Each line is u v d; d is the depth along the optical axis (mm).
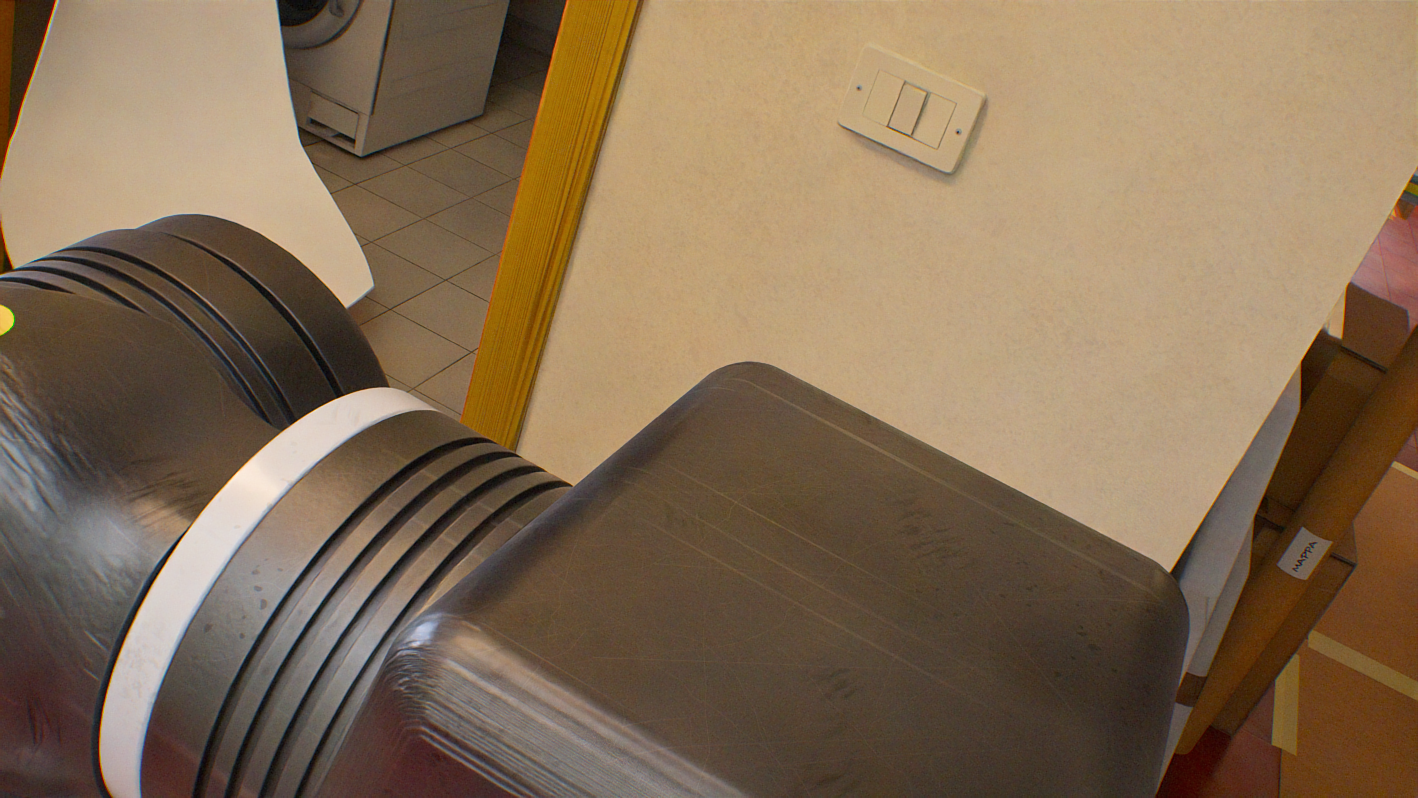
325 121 3109
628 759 158
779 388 243
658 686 167
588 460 1432
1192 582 1334
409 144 3303
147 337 232
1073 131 1097
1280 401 1229
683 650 174
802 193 1214
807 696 174
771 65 1177
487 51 3426
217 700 204
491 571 179
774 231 1240
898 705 178
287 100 1880
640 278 1317
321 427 227
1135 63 1056
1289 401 1227
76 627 208
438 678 162
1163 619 220
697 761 159
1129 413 1175
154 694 208
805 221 1224
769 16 1159
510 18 4220
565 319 1371
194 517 214
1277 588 2017
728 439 222
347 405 235
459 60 3316
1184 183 1078
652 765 157
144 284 246
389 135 3182
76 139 1761
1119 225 1113
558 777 158
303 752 201
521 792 159
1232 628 2084
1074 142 1100
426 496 224
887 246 1202
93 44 1733
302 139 3137
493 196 3199
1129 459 1192
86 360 221
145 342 231
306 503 215
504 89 3838
